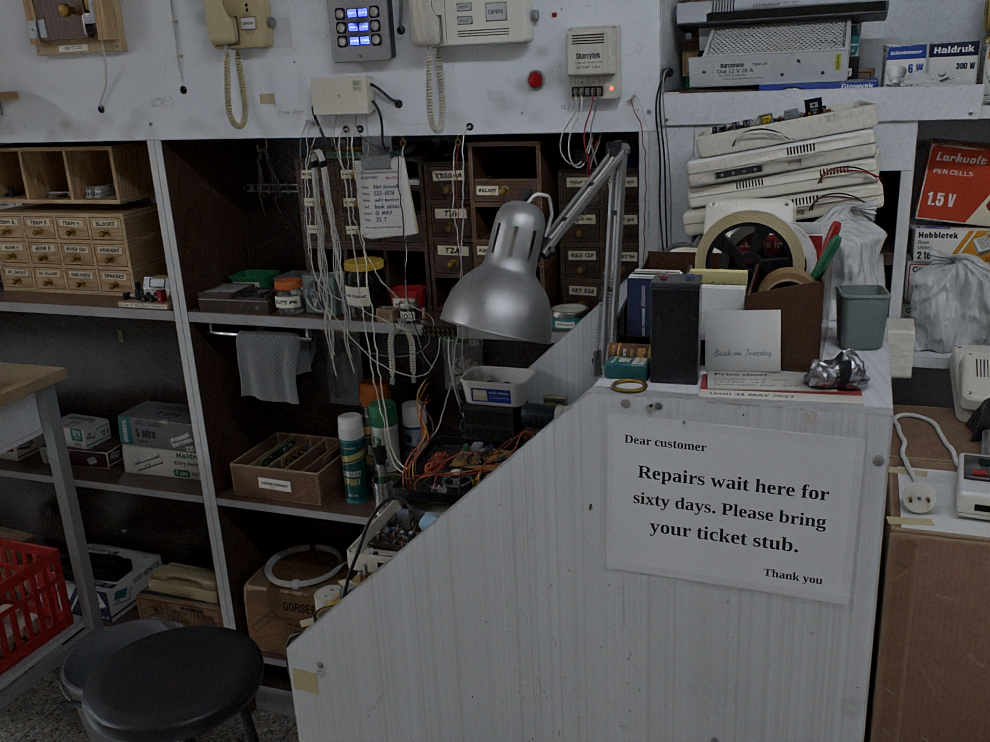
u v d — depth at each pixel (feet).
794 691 3.216
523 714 3.638
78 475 7.437
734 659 3.255
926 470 4.098
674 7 5.221
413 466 5.263
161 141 6.145
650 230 5.248
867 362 3.277
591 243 5.736
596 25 5.004
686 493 3.119
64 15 5.838
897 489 3.944
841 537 2.987
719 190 4.390
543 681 3.557
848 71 4.973
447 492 5.032
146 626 7.426
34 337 8.109
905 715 3.863
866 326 3.361
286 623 7.182
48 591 7.232
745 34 4.997
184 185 6.384
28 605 7.608
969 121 5.251
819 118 4.191
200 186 6.540
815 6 4.866
